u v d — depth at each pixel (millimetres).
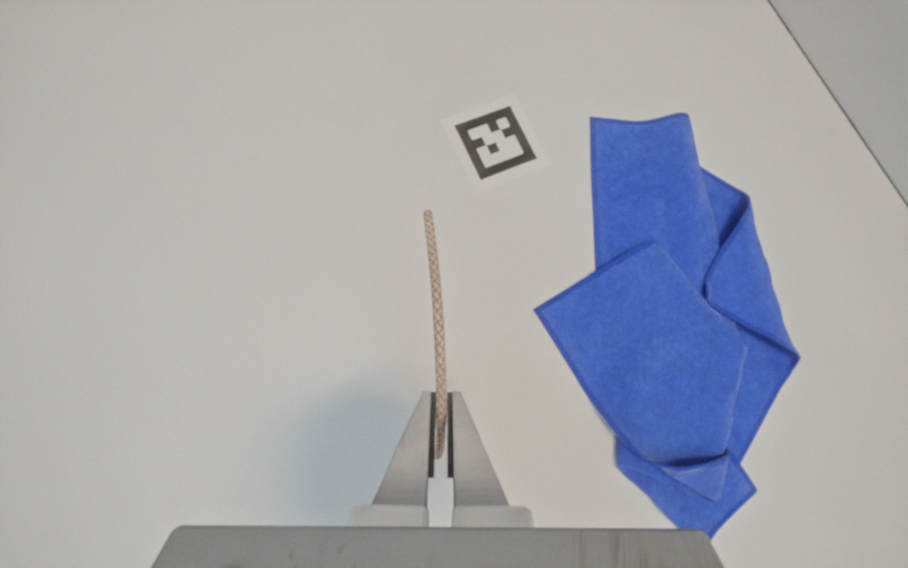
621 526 354
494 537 87
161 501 327
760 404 383
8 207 359
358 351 362
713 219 405
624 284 382
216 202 376
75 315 347
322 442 345
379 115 408
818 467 379
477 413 361
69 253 356
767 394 385
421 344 368
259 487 335
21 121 375
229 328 356
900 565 369
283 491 336
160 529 323
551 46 441
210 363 350
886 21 399
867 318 412
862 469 382
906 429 394
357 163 396
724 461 346
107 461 329
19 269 350
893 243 432
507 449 358
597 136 422
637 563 83
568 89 433
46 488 321
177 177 378
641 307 377
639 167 413
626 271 385
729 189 418
